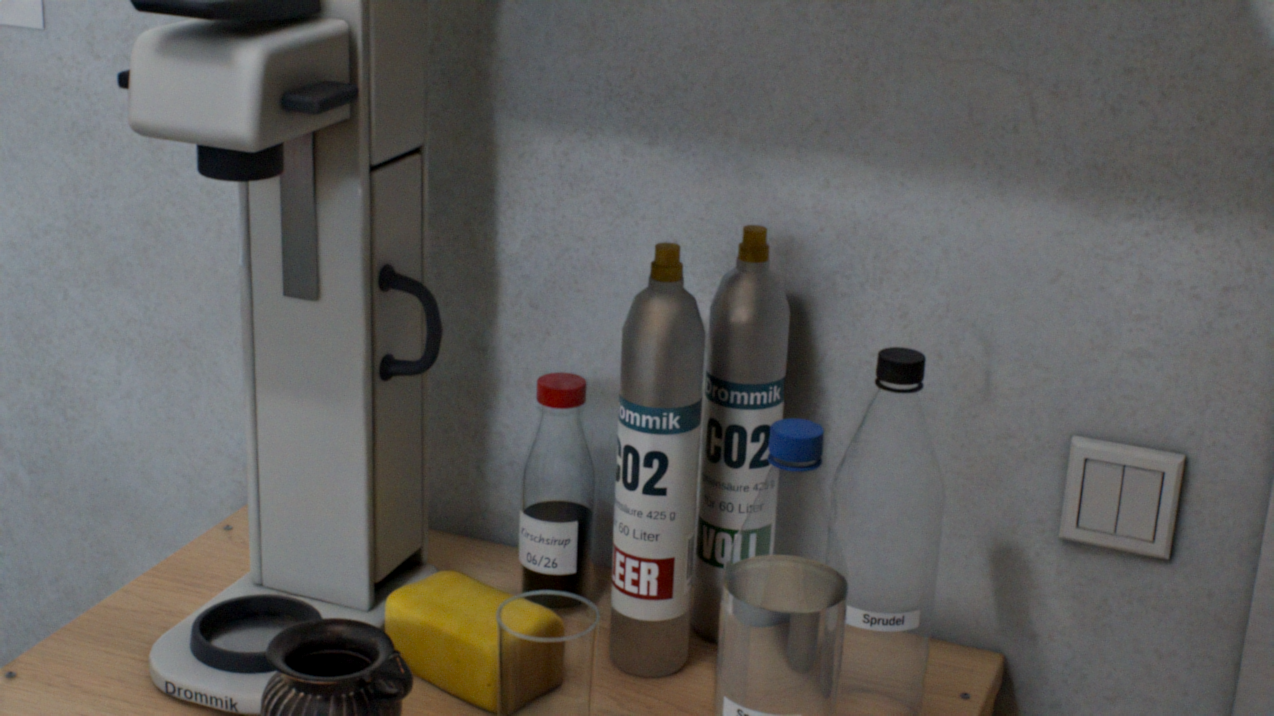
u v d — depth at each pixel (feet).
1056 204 4.265
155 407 5.483
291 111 3.828
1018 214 4.307
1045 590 4.578
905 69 4.301
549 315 4.871
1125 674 4.566
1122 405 4.355
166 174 5.202
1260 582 4.318
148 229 5.286
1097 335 4.325
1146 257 4.224
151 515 5.622
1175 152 4.126
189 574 4.897
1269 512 4.260
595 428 4.926
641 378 4.212
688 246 4.655
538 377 4.944
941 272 4.422
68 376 5.575
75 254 5.417
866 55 4.326
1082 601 4.549
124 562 5.725
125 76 3.955
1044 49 4.165
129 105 3.857
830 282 4.539
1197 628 4.457
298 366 4.426
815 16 4.344
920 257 4.431
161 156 5.189
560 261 4.808
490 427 5.053
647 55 4.536
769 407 4.434
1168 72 4.078
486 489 5.122
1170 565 4.434
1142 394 4.328
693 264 4.665
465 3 4.680
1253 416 4.245
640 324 4.187
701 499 4.572
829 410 4.648
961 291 4.418
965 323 4.440
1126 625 4.525
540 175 4.752
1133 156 4.164
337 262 4.290
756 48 4.423
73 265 5.433
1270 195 4.078
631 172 4.651
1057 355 4.377
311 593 4.631
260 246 4.359
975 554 4.619
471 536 5.191
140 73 3.834
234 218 5.160
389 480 4.565
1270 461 4.263
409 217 4.434
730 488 4.493
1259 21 3.973
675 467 4.283
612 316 4.800
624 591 4.417
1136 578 4.477
